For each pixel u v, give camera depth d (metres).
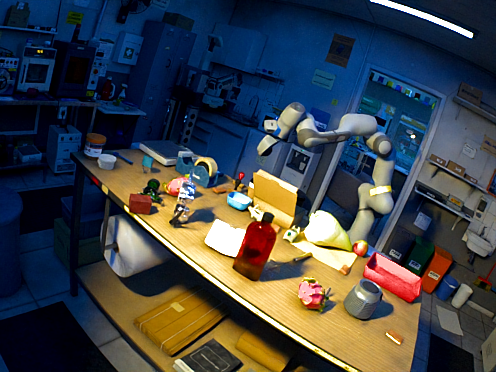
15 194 1.343
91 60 2.555
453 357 1.951
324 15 3.713
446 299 2.987
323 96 3.876
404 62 3.243
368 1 2.701
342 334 0.782
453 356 1.965
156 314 1.408
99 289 1.460
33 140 2.826
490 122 2.722
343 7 3.260
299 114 1.362
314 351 0.722
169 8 3.521
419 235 3.346
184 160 1.559
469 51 2.479
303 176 3.758
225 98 4.689
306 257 1.135
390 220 3.641
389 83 6.123
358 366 0.665
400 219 3.474
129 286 1.581
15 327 1.143
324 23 3.731
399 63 3.280
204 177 1.469
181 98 3.507
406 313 0.958
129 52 3.260
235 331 1.544
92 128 2.823
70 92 2.544
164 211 1.133
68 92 2.526
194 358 1.229
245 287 0.875
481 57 2.408
